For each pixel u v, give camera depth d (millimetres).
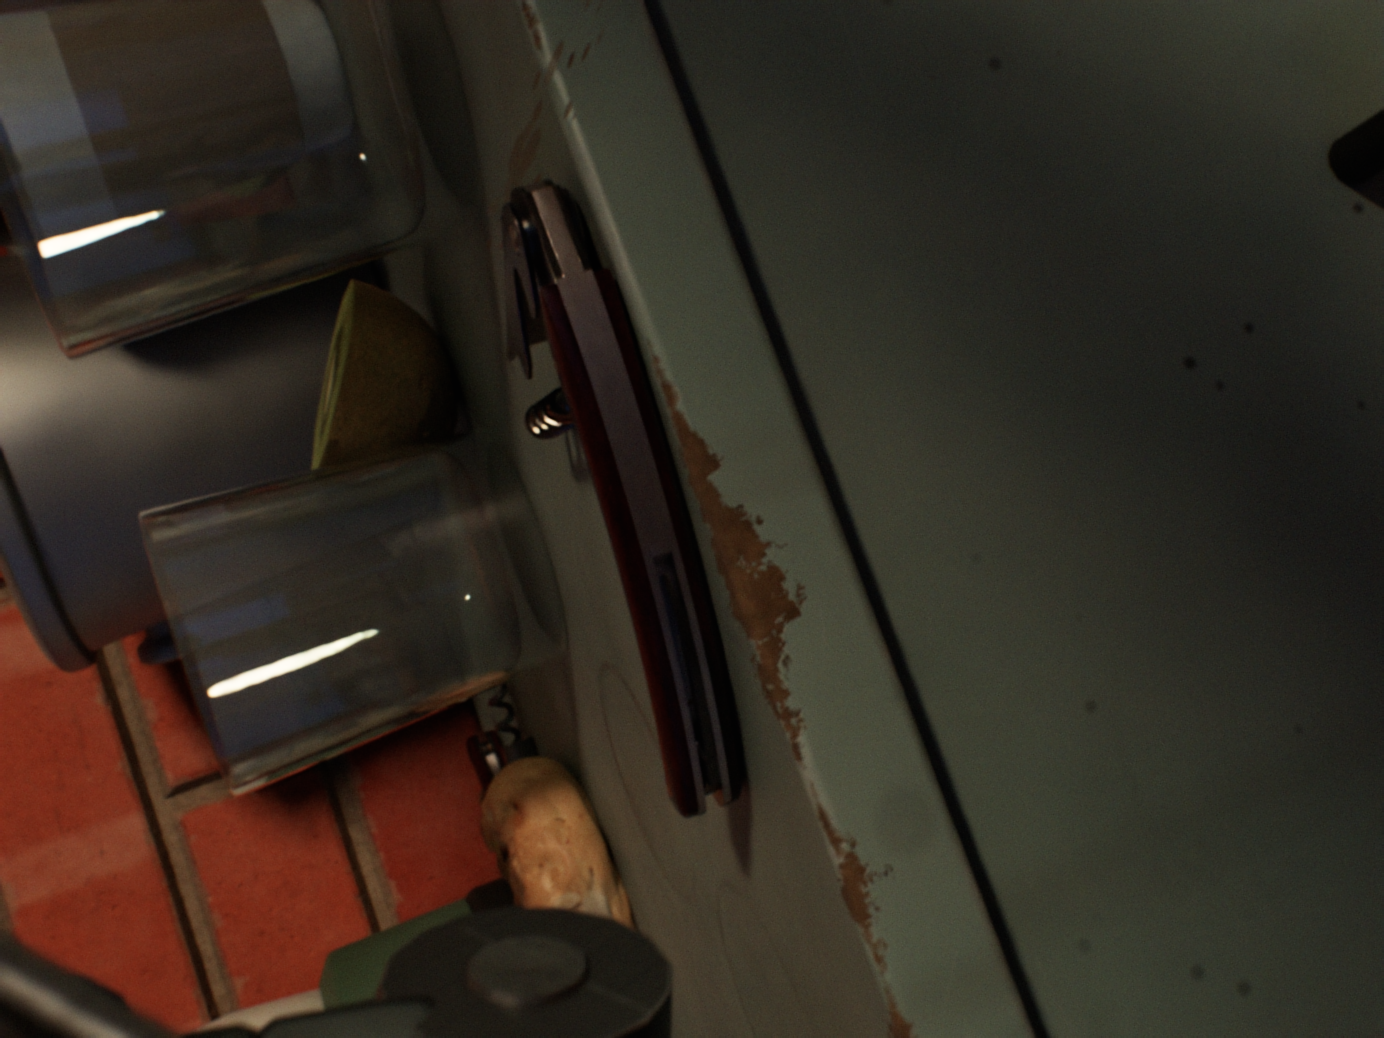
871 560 285
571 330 270
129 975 663
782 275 291
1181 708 292
